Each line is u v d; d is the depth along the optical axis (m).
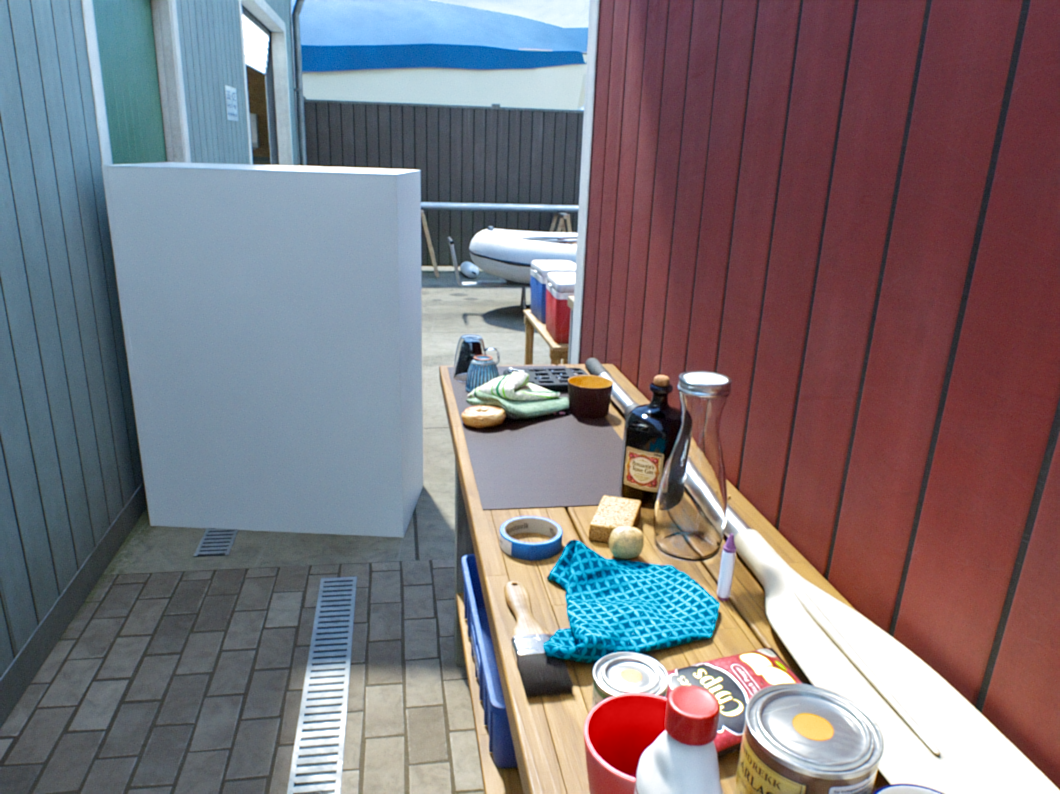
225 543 2.875
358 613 2.484
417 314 3.080
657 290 1.783
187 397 2.814
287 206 2.583
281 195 2.571
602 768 0.619
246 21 6.338
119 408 2.864
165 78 3.690
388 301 2.677
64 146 2.419
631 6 1.924
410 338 2.940
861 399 1.007
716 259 1.451
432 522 3.098
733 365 1.389
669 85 1.675
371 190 2.558
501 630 0.950
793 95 1.159
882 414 0.964
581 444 1.551
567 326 4.220
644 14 1.827
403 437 2.877
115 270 2.669
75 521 2.448
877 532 0.978
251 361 2.762
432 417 4.285
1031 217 0.728
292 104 8.088
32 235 2.193
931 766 0.725
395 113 8.578
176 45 3.691
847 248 1.029
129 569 2.686
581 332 2.522
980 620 0.805
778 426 1.229
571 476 1.399
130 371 2.787
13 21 2.095
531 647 0.892
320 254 2.631
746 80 1.310
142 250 2.645
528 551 1.109
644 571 1.092
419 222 3.034
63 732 1.942
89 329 2.596
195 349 2.754
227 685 2.135
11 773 1.807
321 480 2.905
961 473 0.829
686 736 0.509
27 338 2.152
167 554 2.791
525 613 0.962
